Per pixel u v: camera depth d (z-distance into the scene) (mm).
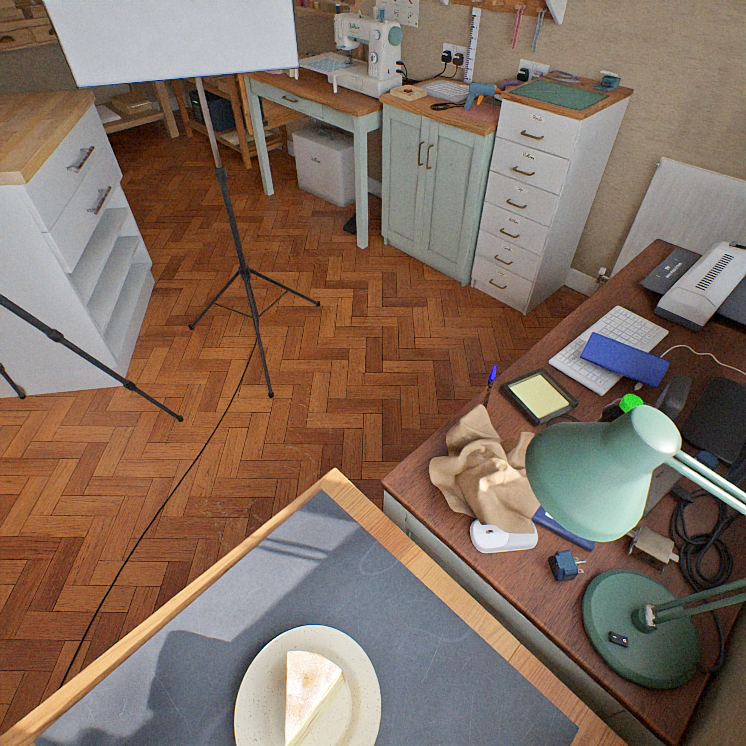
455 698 633
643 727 634
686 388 792
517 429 945
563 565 725
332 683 580
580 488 440
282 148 3662
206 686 645
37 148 1472
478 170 2031
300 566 755
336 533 793
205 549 1533
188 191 3276
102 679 656
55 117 1662
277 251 2744
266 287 2505
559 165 1798
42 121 1636
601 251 2269
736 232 1774
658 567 747
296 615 706
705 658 668
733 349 1098
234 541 1550
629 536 791
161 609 718
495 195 2073
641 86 1813
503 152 1939
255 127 2909
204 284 2528
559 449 463
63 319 1744
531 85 1853
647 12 1687
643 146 1912
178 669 659
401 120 2194
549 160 1817
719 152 1743
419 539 880
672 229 1928
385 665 660
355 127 2284
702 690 645
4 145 1491
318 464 1750
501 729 610
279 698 630
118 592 1443
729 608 713
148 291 2439
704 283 1159
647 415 414
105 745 602
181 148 3795
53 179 1555
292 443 1816
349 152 2893
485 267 2328
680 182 1825
